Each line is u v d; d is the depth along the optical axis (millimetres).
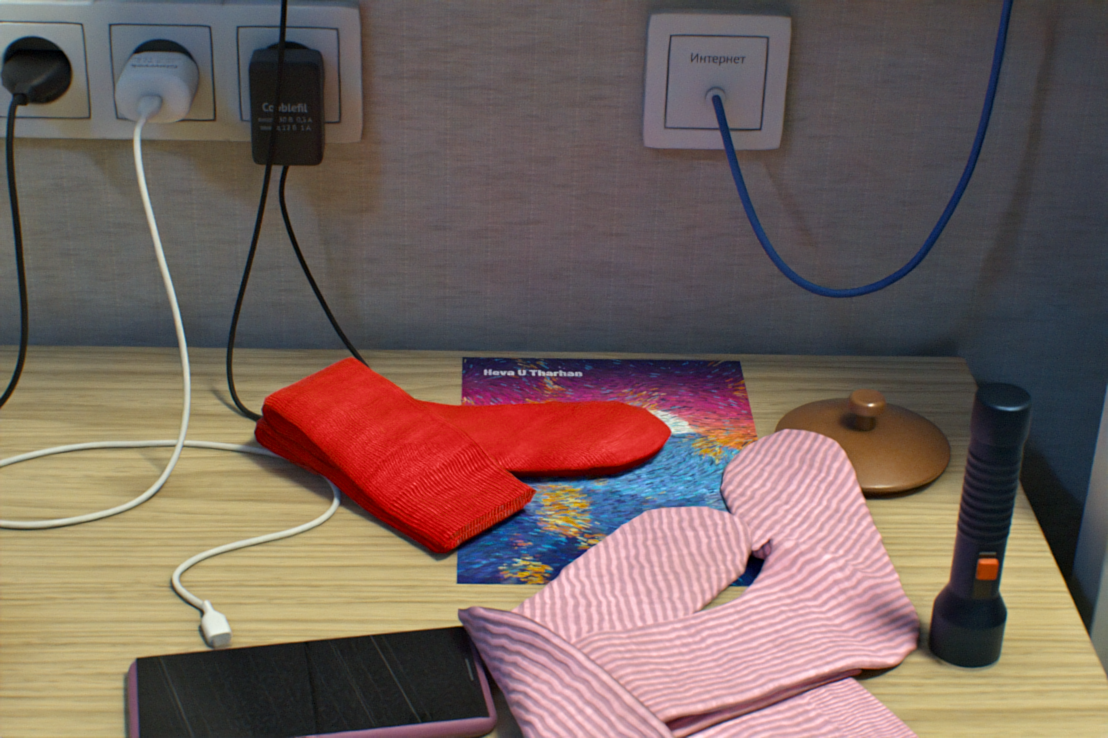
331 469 1054
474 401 1151
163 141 1154
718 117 1116
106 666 923
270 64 1094
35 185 1164
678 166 1172
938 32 1137
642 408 1116
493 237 1190
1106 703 922
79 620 953
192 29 1113
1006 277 1214
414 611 968
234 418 1126
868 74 1148
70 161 1158
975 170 1179
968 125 1165
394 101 1147
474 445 1053
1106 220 1198
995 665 945
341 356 1194
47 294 1199
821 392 1174
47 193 1167
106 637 942
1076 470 1283
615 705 852
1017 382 1250
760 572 983
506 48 1133
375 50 1131
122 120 1137
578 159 1168
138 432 1109
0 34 1110
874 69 1147
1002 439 884
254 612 964
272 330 1215
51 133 1140
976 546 914
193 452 1092
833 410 1119
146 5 1105
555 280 1205
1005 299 1221
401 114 1150
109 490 1055
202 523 1030
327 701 889
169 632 947
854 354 1237
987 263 1209
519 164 1168
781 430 1112
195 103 1134
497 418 1102
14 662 923
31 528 1021
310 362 1186
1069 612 985
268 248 1189
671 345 1229
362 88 1139
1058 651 956
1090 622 1055
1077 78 1153
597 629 952
